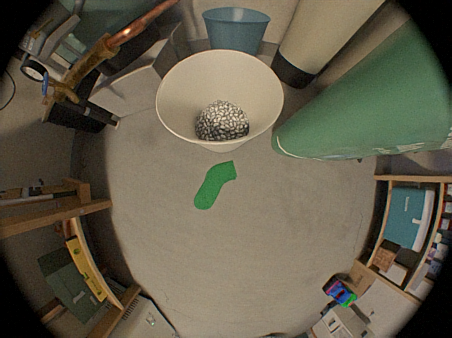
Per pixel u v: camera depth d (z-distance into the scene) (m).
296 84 0.327
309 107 0.140
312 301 0.290
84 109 0.158
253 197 0.335
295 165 0.339
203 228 0.332
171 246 0.328
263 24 0.130
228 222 0.332
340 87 0.068
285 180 0.337
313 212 0.330
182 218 0.333
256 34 0.165
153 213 0.334
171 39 0.182
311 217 0.329
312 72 0.239
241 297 0.311
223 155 0.341
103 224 0.330
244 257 0.325
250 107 0.264
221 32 0.164
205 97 0.272
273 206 0.333
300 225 0.329
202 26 0.219
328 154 0.193
